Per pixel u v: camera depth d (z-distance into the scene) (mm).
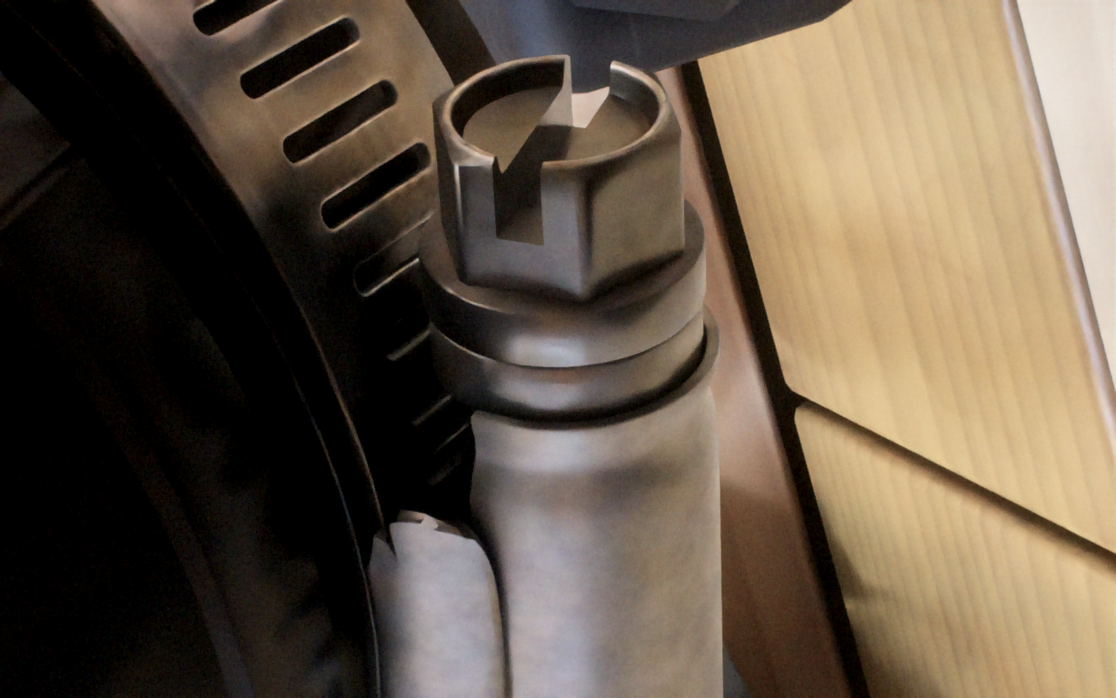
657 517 104
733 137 397
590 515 103
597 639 106
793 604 419
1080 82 261
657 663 108
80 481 95
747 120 386
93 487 96
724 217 450
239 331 103
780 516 417
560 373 100
